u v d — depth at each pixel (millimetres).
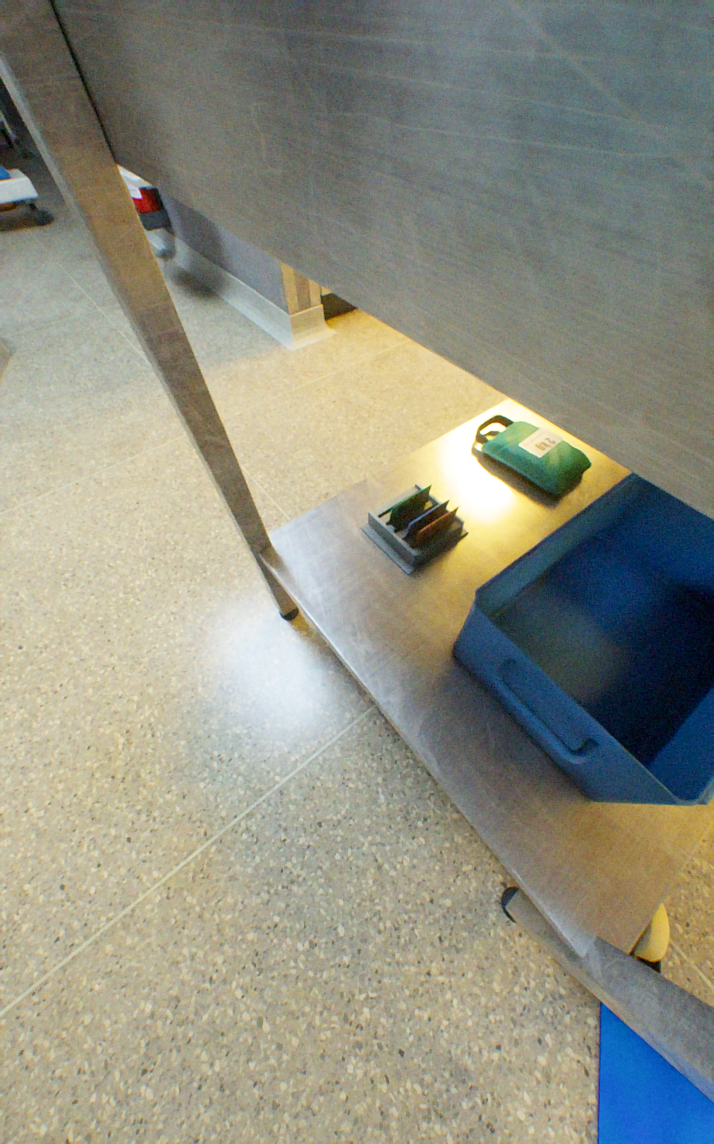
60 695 774
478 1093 500
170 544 979
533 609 572
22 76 214
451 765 462
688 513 517
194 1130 483
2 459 1148
